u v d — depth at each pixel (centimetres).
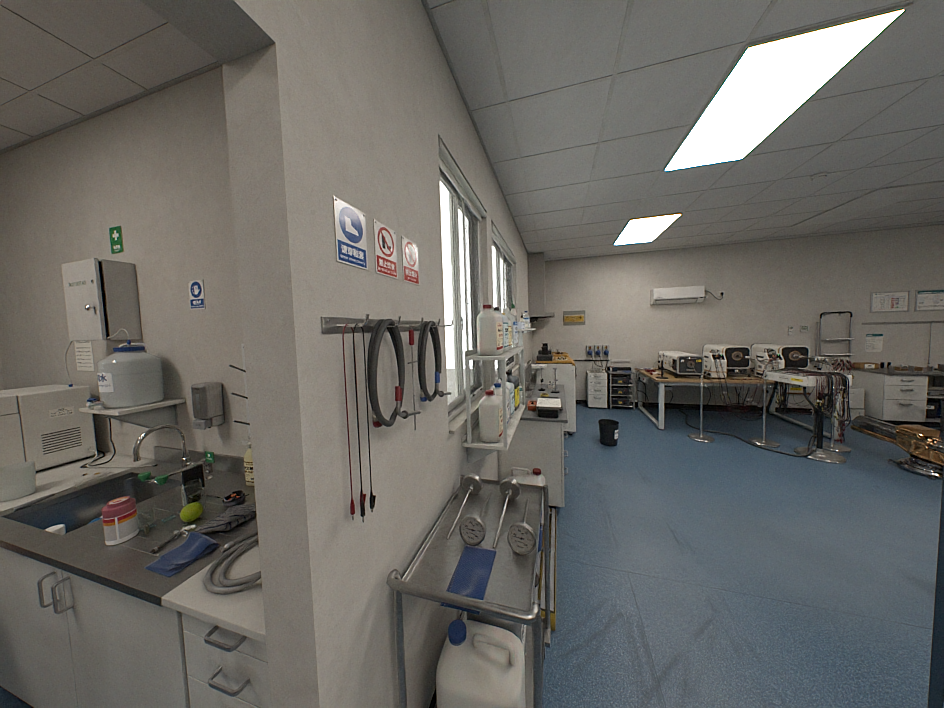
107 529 104.5
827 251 470.7
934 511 235.5
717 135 208.5
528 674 120.6
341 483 72.1
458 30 131.4
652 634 148.6
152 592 85.3
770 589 171.5
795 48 143.4
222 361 158.1
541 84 161.9
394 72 98.3
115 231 176.3
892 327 454.7
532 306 534.0
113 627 98.1
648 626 152.5
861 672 130.0
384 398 90.3
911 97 179.7
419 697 109.9
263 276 61.3
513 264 380.8
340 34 73.7
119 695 99.8
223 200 150.2
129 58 139.9
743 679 128.8
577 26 131.2
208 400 151.7
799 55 147.3
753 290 501.2
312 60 65.1
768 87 166.9
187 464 158.0
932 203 350.5
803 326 483.2
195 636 85.9
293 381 60.8
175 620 88.1
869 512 236.6
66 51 135.6
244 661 80.4
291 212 59.4
